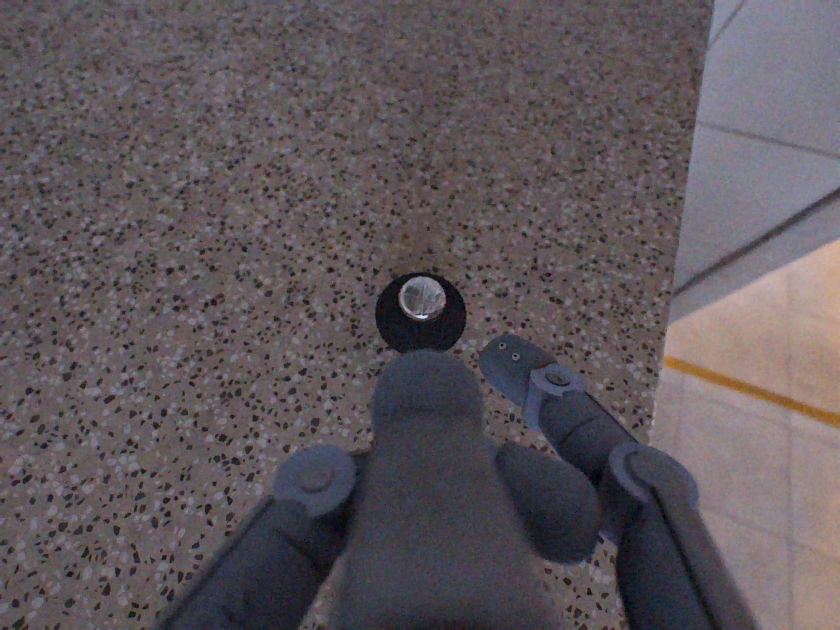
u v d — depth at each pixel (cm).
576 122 21.9
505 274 17.9
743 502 95.9
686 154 21.0
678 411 104.3
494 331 16.8
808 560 91.3
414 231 18.8
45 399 15.4
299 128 21.4
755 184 46.8
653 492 7.3
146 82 22.6
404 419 5.3
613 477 7.8
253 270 17.8
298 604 6.0
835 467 99.4
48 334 16.5
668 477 7.6
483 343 16.6
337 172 20.2
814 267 122.7
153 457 14.6
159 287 17.4
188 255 18.1
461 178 20.2
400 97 22.5
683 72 23.6
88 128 21.1
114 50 23.7
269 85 22.7
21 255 18.0
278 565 6.0
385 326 15.6
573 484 7.3
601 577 13.3
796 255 52.1
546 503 7.2
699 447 100.8
